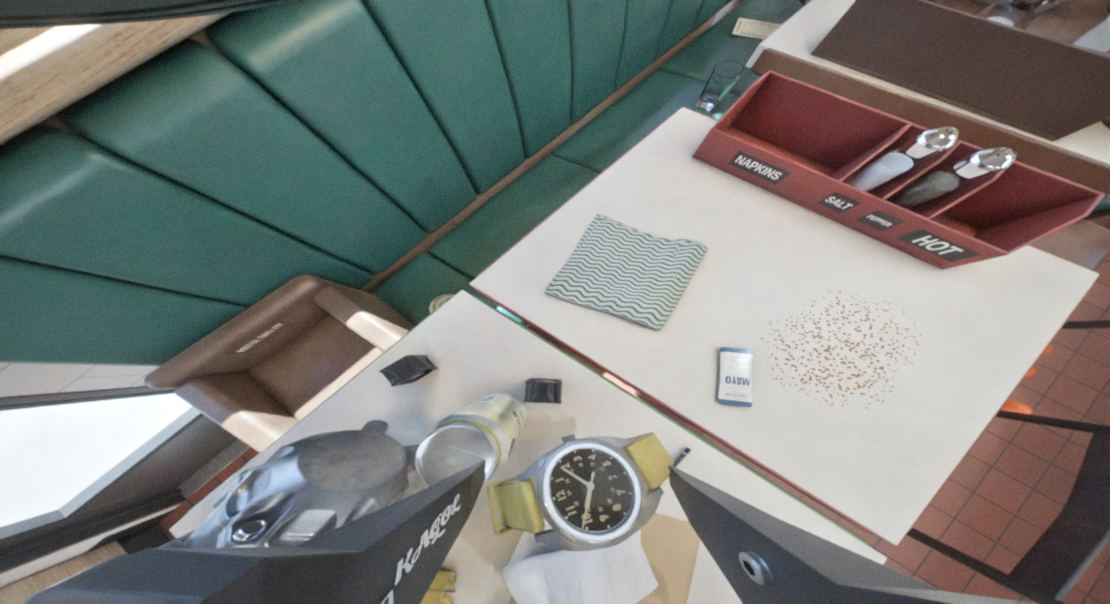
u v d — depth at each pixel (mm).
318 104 334
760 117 310
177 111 270
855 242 295
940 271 283
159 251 331
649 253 300
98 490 731
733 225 308
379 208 480
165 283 356
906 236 274
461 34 381
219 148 305
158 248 329
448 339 292
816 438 250
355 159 403
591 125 720
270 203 371
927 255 278
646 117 701
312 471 151
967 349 263
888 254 290
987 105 317
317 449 168
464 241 647
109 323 347
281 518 128
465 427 154
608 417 264
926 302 276
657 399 266
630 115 712
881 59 333
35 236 265
